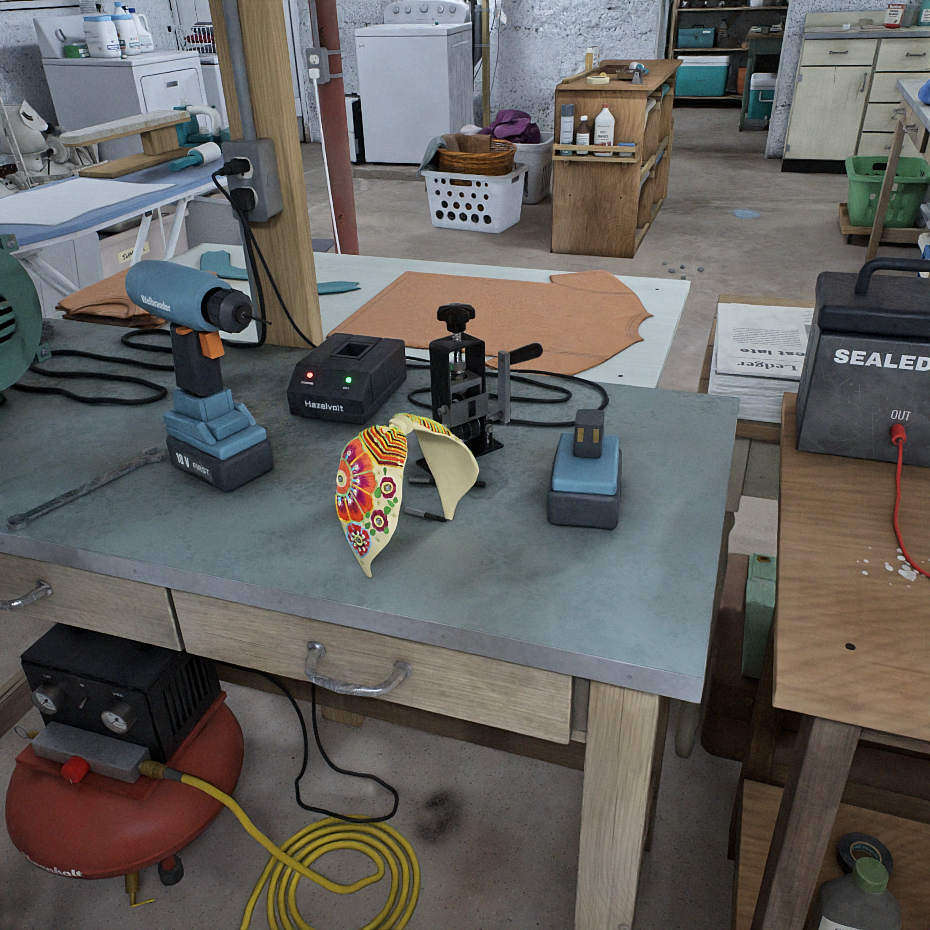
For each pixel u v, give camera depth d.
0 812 1.618
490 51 6.954
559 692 0.784
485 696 0.819
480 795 1.617
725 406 1.116
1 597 1.003
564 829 1.550
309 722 1.785
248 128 1.154
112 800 1.384
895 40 5.586
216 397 0.954
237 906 1.441
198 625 0.909
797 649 0.720
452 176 4.913
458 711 0.842
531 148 5.374
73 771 1.375
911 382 0.927
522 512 0.911
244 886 1.471
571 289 1.704
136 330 1.390
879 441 0.970
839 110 5.875
